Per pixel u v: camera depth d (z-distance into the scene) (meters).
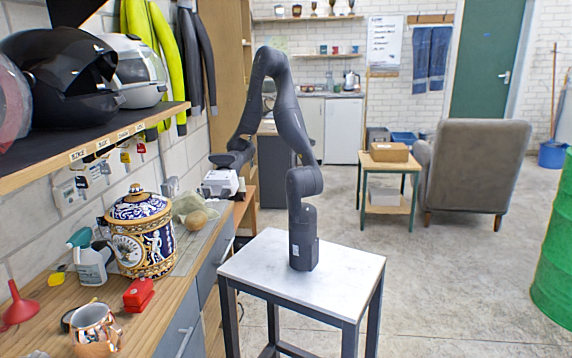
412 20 4.190
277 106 1.078
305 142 1.049
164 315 0.881
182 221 1.346
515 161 2.450
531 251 2.509
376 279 1.066
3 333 0.837
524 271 2.294
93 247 1.035
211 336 1.367
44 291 0.981
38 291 0.976
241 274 1.090
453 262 2.407
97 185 1.358
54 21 1.108
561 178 1.834
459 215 3.060
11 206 0.982
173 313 0.911
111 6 1.434
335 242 2.690
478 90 4.560
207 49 2.169
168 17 1.966
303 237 1.055
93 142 0.749
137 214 0.926
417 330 1.844
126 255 0.952
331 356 1.702
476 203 2.657
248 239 2.749
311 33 4.381
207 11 2.381
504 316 1.922
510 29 4.283
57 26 1.112
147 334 0.823
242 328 1.887
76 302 0.935
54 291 0.980
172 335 0.911
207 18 2.396
